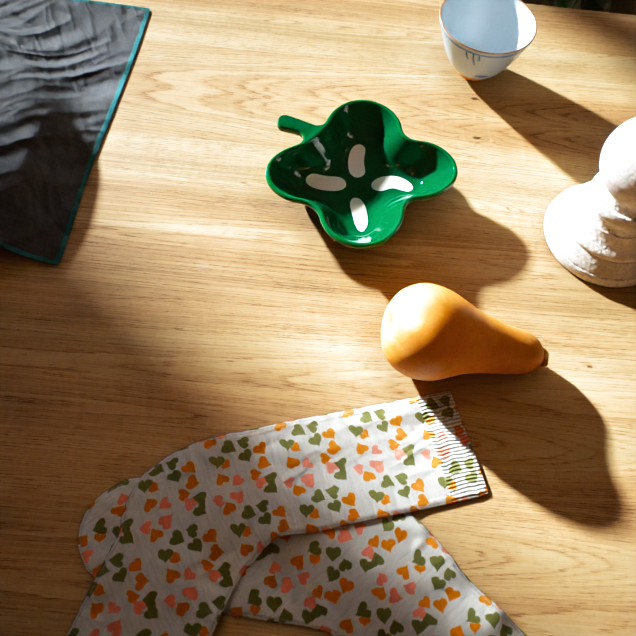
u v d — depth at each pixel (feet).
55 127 2.071
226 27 2.401
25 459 1.687
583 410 1.853
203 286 1.938
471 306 1.769
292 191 2.051
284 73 2.324
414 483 1.723
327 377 1.842
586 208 2.000
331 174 2.114
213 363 1.836
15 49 2.180
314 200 2.040
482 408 1.835
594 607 1.630
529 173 2.208
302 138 2.076
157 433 1.740
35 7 2.371
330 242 2.035
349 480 1.712
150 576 1.574
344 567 1.621
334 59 2.370
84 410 1.753
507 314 1.969
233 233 2.024
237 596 1.576
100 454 1.706
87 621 1.531
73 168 2.058
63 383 1.781
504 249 2.069
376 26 2.459
